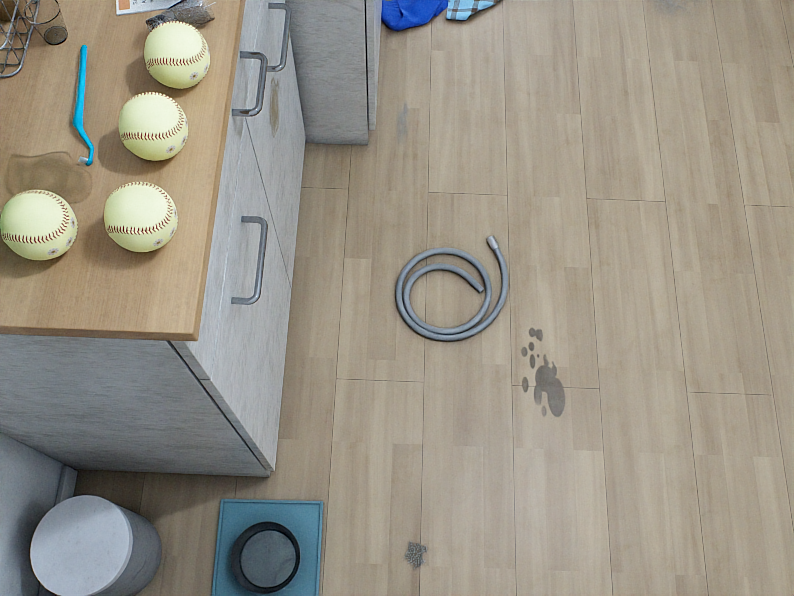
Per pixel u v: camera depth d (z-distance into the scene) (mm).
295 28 1563
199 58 886
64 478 1561
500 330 1758
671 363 1734
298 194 1776
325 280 1798
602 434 1671
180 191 877
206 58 898
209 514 1595
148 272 838
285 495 1612
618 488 1628
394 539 1582
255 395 1307
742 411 1695
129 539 1362
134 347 861
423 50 2054
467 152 1936
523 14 2106
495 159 1929
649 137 1961
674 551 1581
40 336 838
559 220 1867
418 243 1838
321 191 1887
